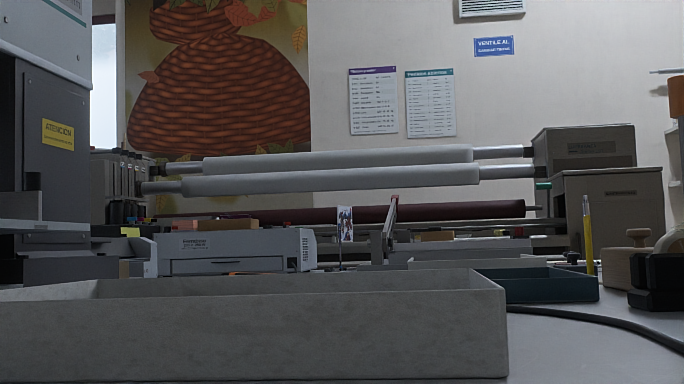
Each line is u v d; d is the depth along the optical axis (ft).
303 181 9.901
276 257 5.968
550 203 9.392
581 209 8.395
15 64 2.421
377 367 1.237
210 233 6.055
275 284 2.261
